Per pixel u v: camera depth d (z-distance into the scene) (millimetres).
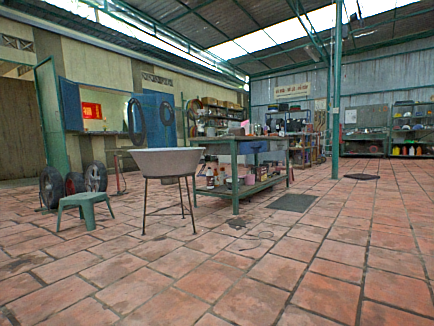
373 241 1483
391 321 835
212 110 7949
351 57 7829
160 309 924
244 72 9574
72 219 2071
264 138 2447
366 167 5226
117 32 5093
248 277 1130
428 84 6856
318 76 8478
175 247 1468
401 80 7176
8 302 992
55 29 4046
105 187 2590
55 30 4046
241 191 2173
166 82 6261
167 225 1869
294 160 5279
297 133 4940
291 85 8956
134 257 1352
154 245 1504
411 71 7012
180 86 6660
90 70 4621
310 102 8775
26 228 1872
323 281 1079
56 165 3933
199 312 903
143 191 3204
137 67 5486
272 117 9675
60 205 1778
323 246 1432
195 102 7048
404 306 906
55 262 1317
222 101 7877
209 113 7453
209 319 865
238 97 9319
